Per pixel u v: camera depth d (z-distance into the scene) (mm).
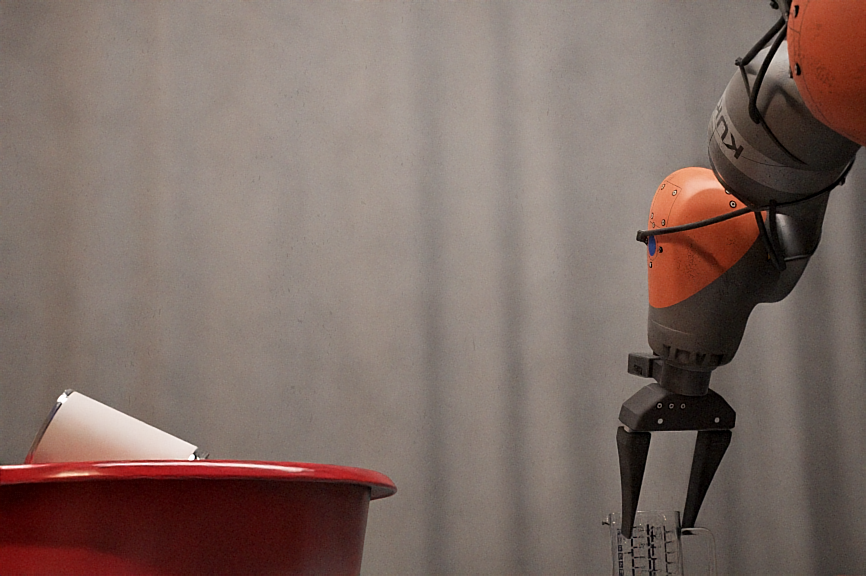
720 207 1530
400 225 2001
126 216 1946
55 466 1023
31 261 1916
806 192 1418
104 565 1032
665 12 2142
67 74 1969
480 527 1947
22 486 1044
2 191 1920
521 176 2058
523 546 1951
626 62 2116
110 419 1069
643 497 1988
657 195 1586
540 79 2086
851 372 2084
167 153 1966
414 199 2012
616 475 1993
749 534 2019
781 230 1567
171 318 1922
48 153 1949
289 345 1949
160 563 1036
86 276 1911
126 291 1927
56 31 1982
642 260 2055
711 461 1665
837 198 2136
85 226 1924
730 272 1539
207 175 1980
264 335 1941
